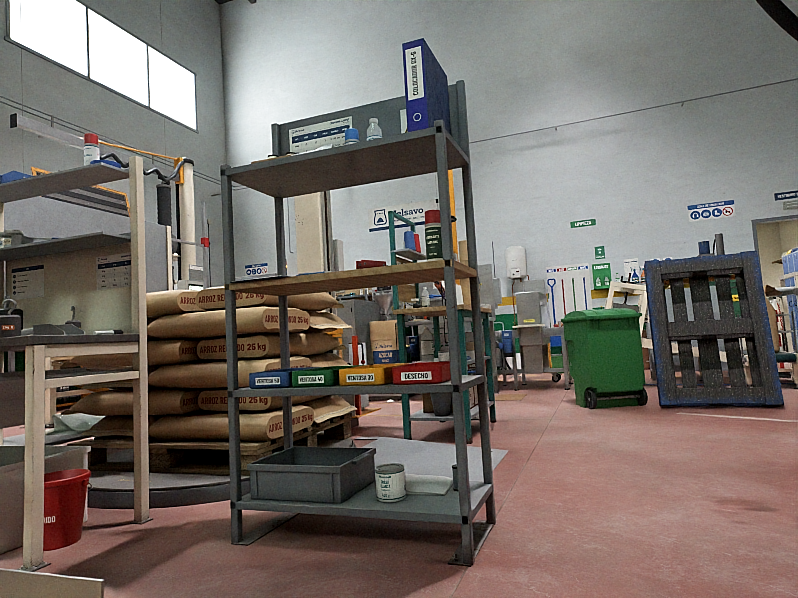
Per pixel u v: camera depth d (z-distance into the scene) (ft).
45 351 6.047
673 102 28.235
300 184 6.931
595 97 29.631
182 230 24.171
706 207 27.398
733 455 8.795
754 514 6.109
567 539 5.635
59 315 7.988
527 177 30.694
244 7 38.563
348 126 7.207
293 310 9.152
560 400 16.719
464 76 32.393
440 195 5.434
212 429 8.551
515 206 30.842
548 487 7.521
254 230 37.200
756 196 26.672
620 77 29.234
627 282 20.544
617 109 29.189
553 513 6.449
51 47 26.632
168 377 8.923
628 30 29.236
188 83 35.448
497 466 8.858
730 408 13.497
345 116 7.233
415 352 21.435
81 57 28.135
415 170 6.629
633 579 4.687
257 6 38.162
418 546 5.664
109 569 5.604
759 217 26.575
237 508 6.081
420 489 6.042
